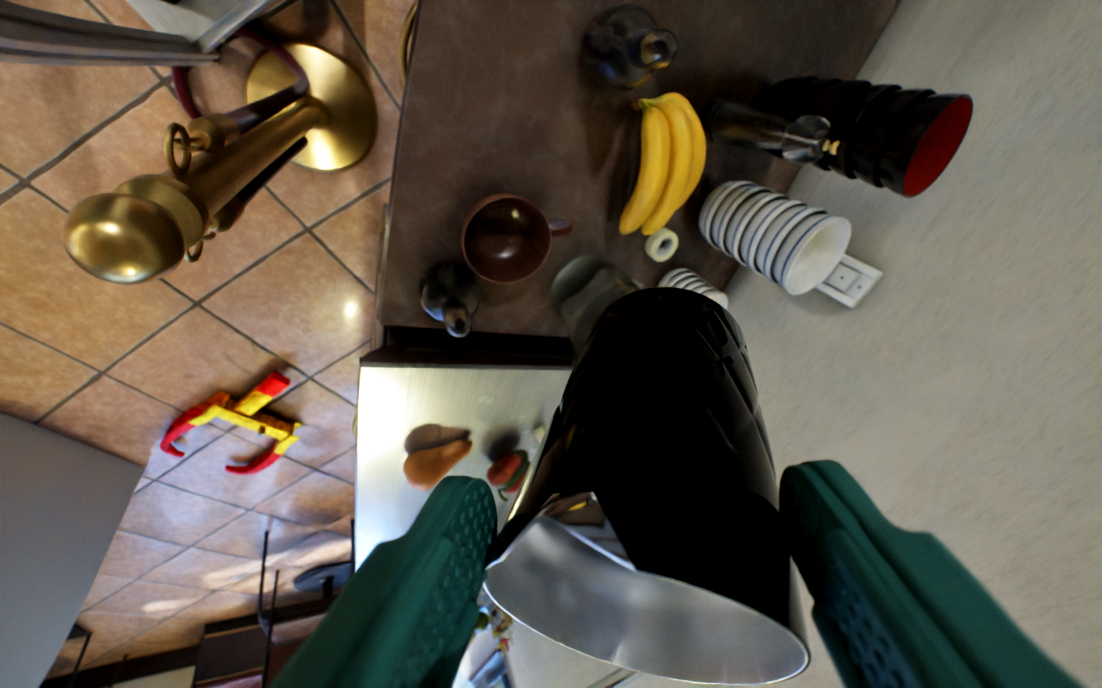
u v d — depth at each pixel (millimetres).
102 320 895
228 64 720
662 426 95
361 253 1123
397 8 791
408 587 60
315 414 1432
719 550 68
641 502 76
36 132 631
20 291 766
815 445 588
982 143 413
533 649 1437
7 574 762
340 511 1901
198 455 1304
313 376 1323
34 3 541
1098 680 301
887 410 502
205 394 1171
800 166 620
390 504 646
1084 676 308
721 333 144
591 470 86
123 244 191
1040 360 365
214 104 751
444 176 394
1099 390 322
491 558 85
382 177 1015
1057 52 349
